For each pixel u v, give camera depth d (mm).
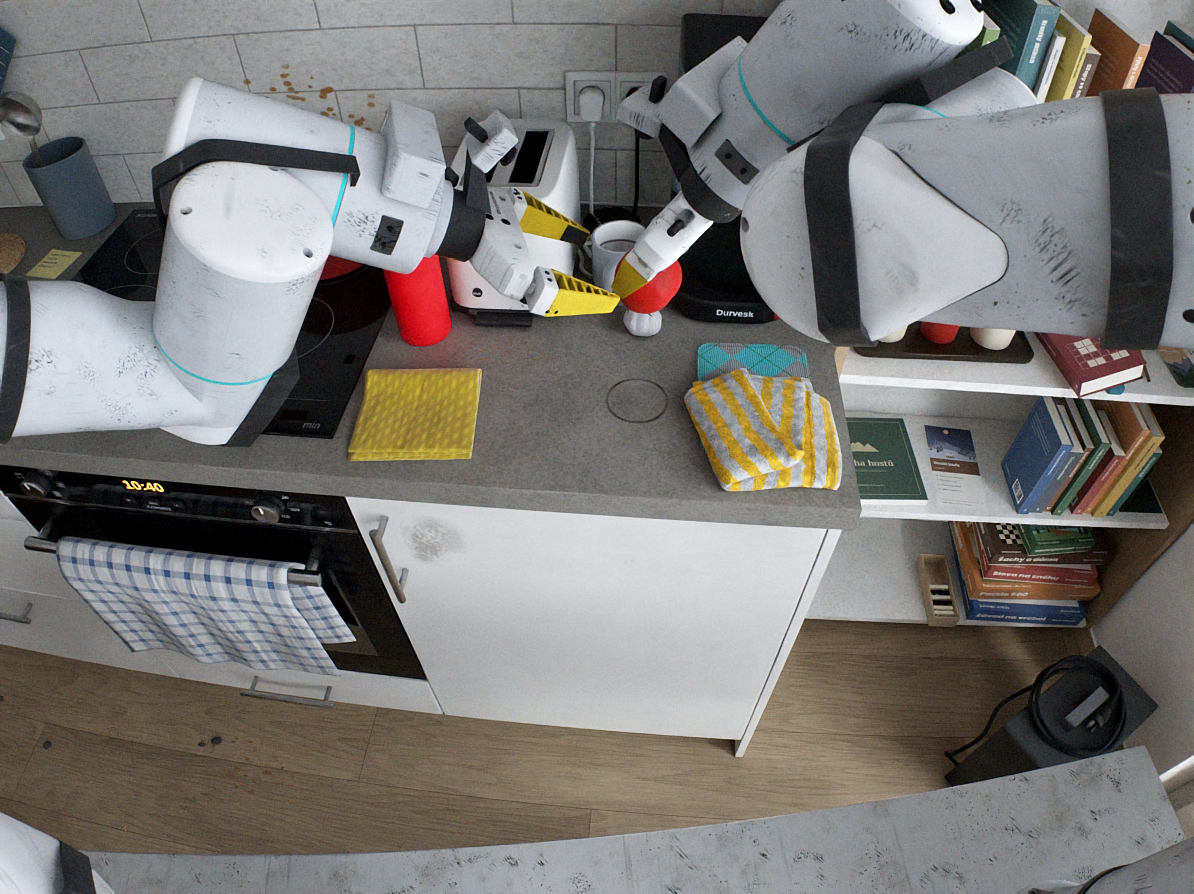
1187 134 234
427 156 502
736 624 1068
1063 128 268
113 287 1119
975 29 374
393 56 1085
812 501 821
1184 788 1304
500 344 1008
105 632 1377
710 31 902
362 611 1154
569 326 1030
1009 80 400
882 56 384
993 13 824
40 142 1229
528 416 916
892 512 1353
